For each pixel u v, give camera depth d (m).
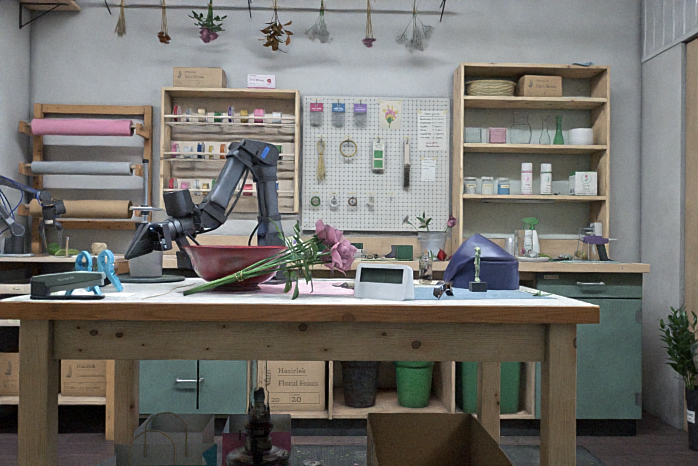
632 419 3.416
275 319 1.355
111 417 3.246
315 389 3.391
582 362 3.350
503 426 3.393
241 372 3.291
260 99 3.931
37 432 1.371
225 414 3.312
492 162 3.979
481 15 3.998
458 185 3.764
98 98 3.917
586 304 1.404
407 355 1.425
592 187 3.819
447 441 1.989
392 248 3.827
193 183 3.773
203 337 1.410
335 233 1.529
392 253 3.816
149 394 3.275
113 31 3.922
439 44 3.988
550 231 3.988
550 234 3.988
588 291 3.354
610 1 4.026
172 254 3.900
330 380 3.309
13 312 1.337
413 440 1.986
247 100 3.929
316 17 3.964
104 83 3.918
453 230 3.898
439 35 3.989
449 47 3.990
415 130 3.944
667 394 3.675
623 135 4.024
